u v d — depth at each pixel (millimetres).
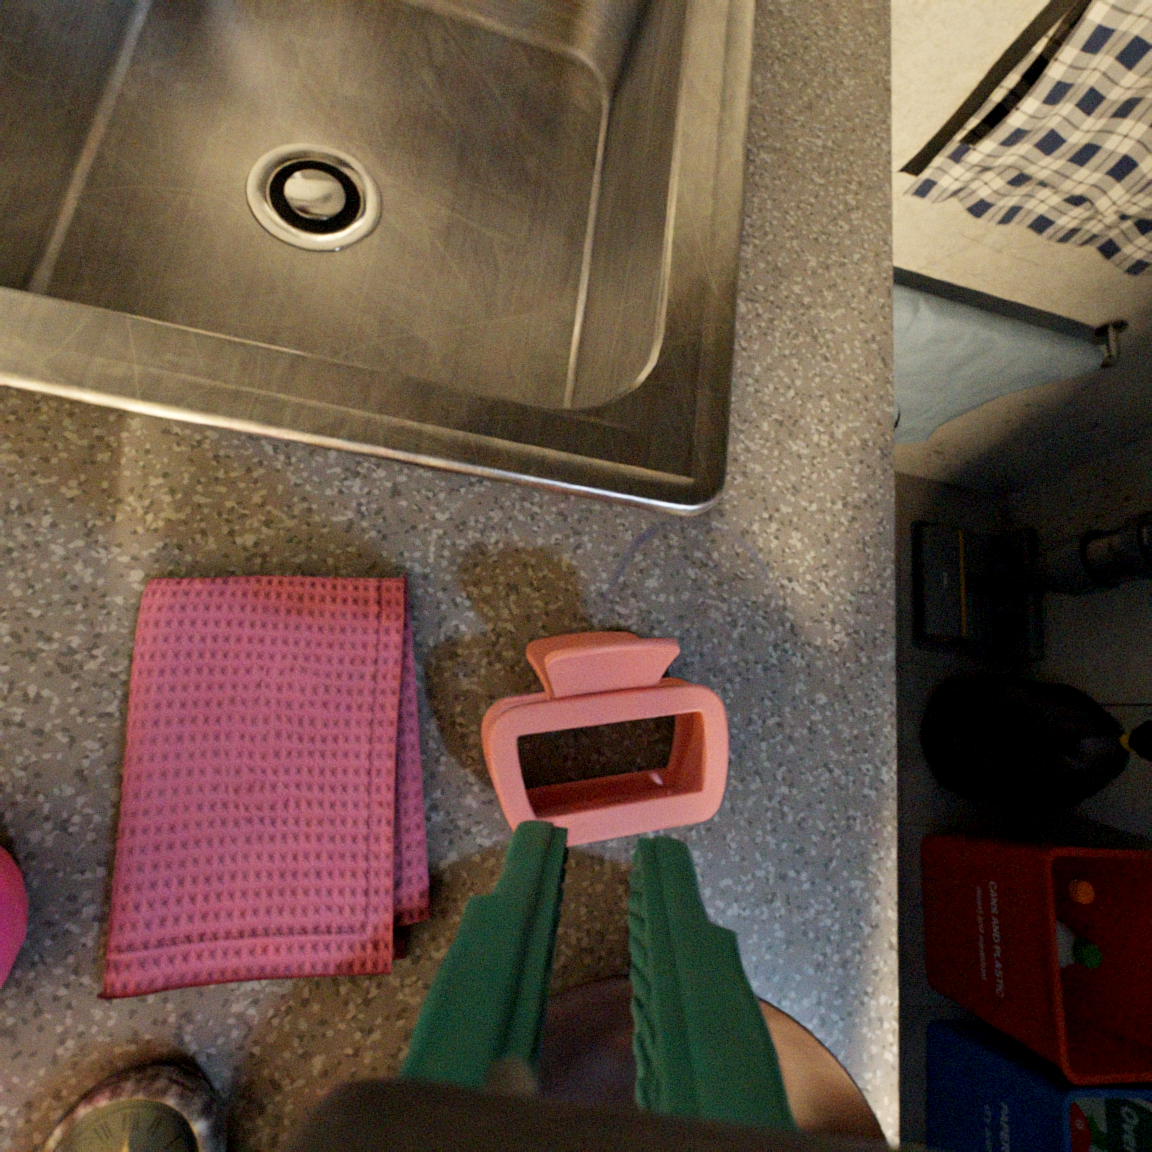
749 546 289
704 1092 69
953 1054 1128
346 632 232
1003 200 698
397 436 257
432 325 459
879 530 308
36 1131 190
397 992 220
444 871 231
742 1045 76
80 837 208
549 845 125
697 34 345
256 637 226
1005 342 870
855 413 320
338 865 216
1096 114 574
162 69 451
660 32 405
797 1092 217
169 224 429
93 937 203
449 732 242
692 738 252
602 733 256
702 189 323
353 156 473
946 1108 1123
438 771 238
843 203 348
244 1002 209
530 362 472
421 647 246
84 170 422
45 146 393
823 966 257
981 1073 1066
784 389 313
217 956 202
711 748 226
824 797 273
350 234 458
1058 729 1058
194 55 459
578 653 200
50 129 395
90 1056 197
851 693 286
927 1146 1150
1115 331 935
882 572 304
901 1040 1185
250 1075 205
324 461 252
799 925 258
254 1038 208
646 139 391
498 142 506
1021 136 592
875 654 293
